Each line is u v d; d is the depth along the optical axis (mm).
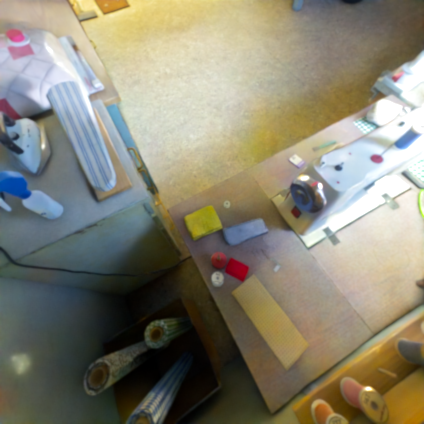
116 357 609
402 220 678
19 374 533
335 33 2309
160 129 1867
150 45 2343
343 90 1983
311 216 574
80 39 1037
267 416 517
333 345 551
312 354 544
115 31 2449
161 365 1175
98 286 987
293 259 638
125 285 1169
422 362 349
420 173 741
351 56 2159
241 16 2501
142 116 1935
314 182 475
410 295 594
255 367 536
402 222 676
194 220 682
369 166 485
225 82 2084
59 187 645
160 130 1863
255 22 2448
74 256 688
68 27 1073
